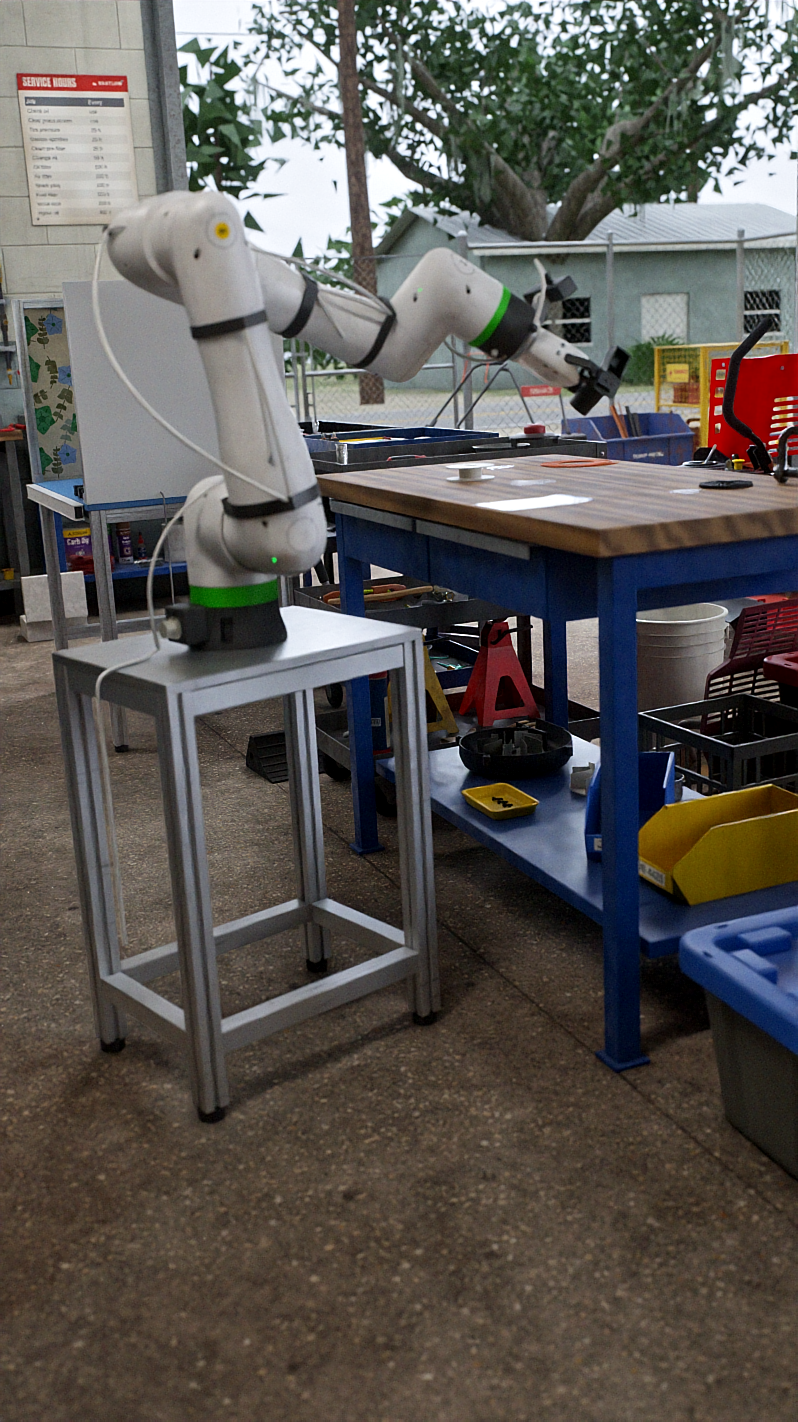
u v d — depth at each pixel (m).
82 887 2.240
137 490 3.911
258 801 3.558
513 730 3.145
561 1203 1.839
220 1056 2.060
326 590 3.628
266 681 2.007
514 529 2.147
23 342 4.590
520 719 3.727
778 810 2.450
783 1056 1.803
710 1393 1.496
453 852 3.129
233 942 2.425
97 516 3.906
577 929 2.687
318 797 2.494
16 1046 2.342
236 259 1.804
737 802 2.439
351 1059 2.241
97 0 6.031
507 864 3.040
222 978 2.557
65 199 6.147
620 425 10.972
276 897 2.924
